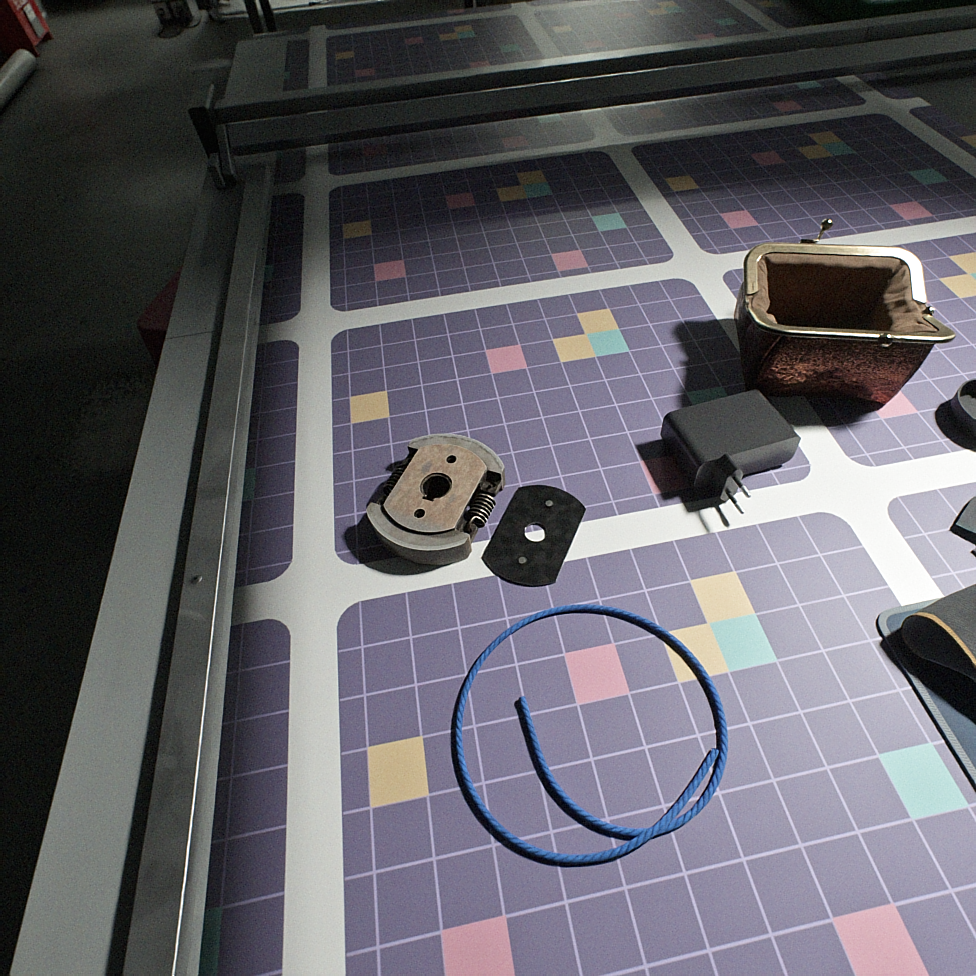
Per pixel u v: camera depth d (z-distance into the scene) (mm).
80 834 328
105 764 349
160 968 280
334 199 734
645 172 740
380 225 692
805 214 668
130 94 3313
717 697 352
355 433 497
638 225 668
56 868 319
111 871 317
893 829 312
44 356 1966
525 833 319
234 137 759
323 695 368
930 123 787
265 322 592
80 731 361
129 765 348
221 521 433
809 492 442
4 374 1920
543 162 767
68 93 3360
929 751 334
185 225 2431
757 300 493
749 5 1101
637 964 284
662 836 315
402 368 542
